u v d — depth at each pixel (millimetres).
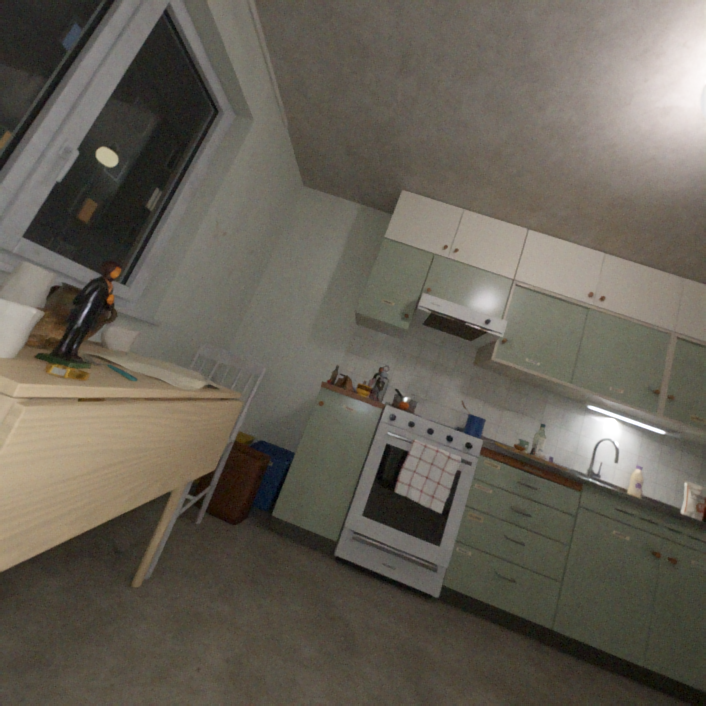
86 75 1035
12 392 433
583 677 1433
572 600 1572
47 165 1001
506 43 1261
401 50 1421
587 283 2138
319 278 2534
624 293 2121
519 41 1241
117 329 1084
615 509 1652
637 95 1273
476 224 2231
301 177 2595
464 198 2167
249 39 1517
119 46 1079
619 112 1352
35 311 542
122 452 646
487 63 1351
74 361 642
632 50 1150
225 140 1742
